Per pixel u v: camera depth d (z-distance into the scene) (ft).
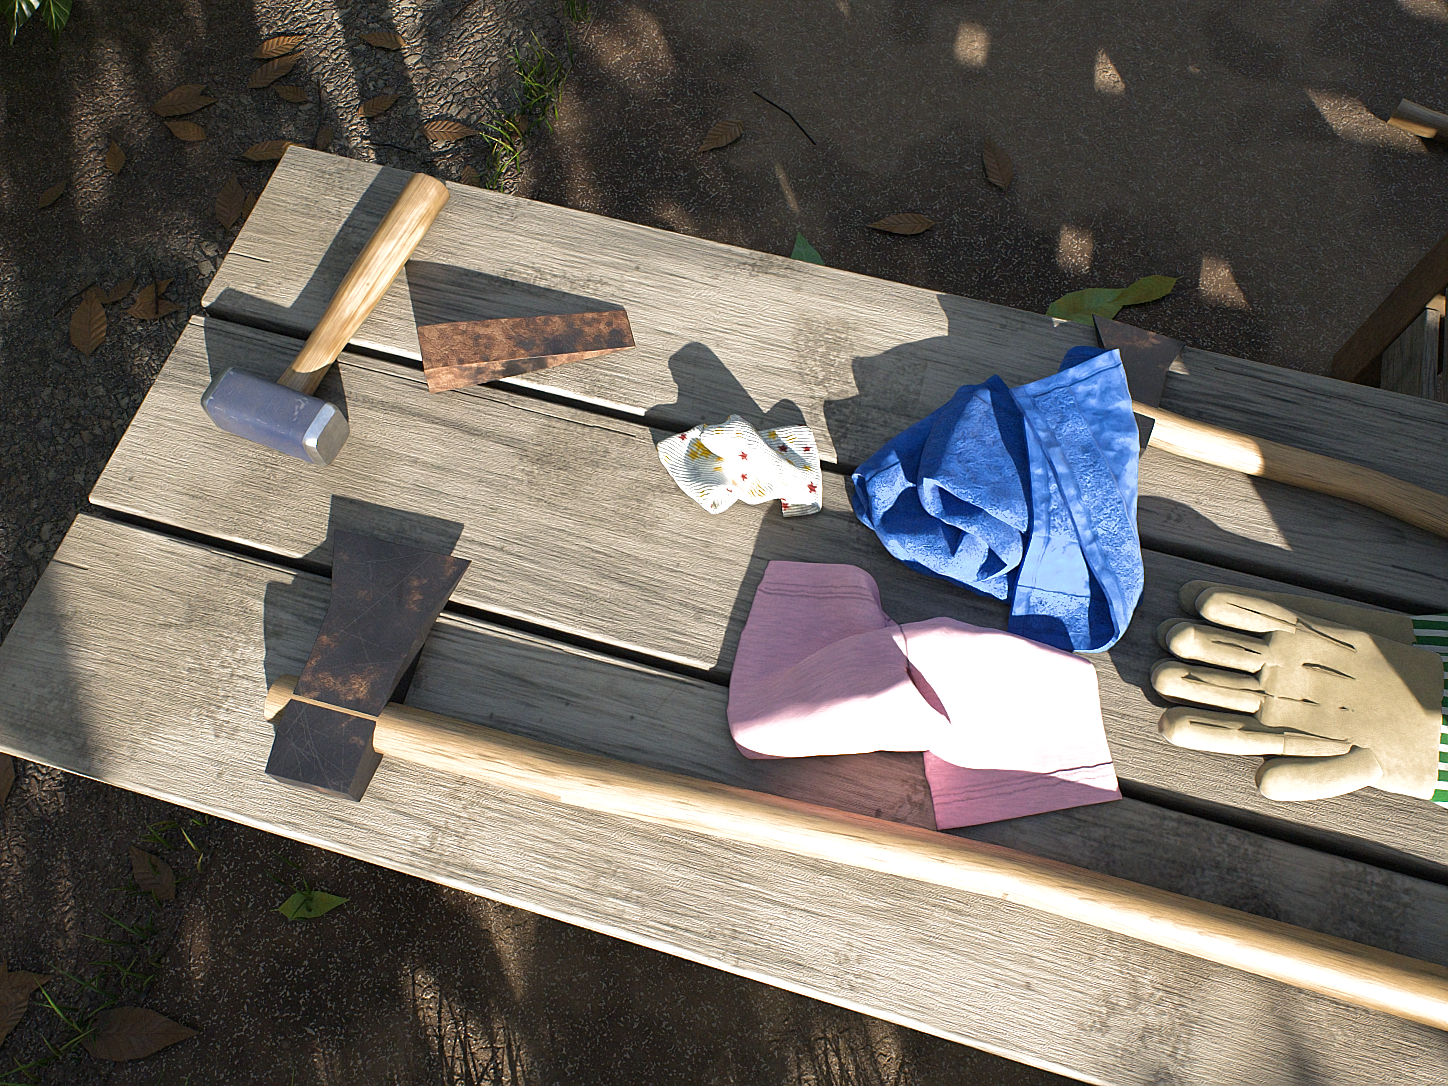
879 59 6.309
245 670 2.473
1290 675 2.332
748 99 6.197
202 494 2.650
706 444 2.586
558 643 2.497
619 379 2.770
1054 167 5.982
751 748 2.332
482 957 4.396
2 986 4.346
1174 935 2.140
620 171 5.999
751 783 2.361
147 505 2.639
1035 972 2.206
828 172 5.983
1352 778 2.247
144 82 6.265
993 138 6.068
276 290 2.887
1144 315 5.593
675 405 2.738
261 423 2.581
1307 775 2.251
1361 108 6.124
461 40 6.379
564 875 2.288
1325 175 5.940
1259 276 5.682
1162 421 2.604
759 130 6.106
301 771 2.274
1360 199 5.873
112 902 4.484
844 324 2.830
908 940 2.232
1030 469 2.497
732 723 2.365
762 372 2.774
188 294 5.681
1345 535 2.581
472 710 2.431
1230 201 5.877
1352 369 5.184
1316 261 5.716
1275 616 2.385
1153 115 6.121
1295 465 2.563
